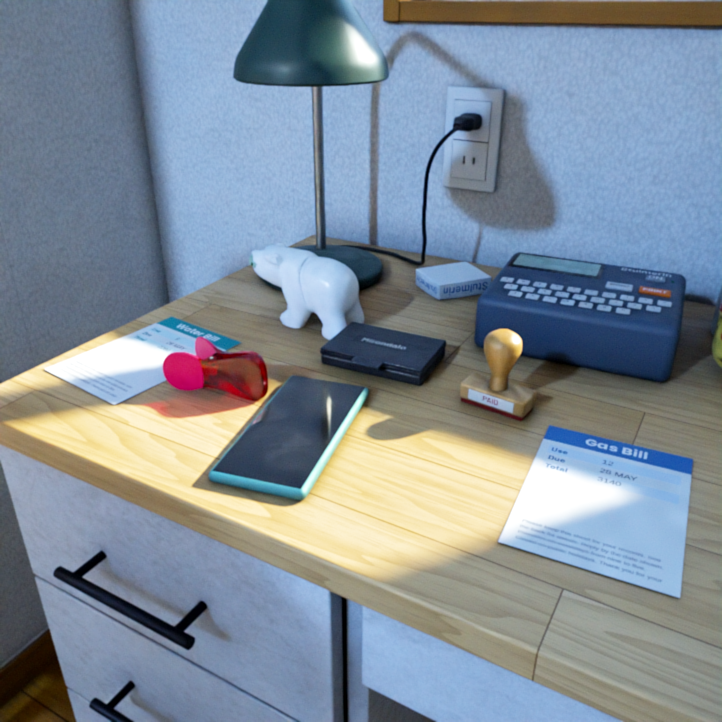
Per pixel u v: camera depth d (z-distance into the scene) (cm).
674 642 36.6
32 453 54.9
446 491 47.9
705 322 72.8
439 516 45.6
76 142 99.6
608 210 79.6
